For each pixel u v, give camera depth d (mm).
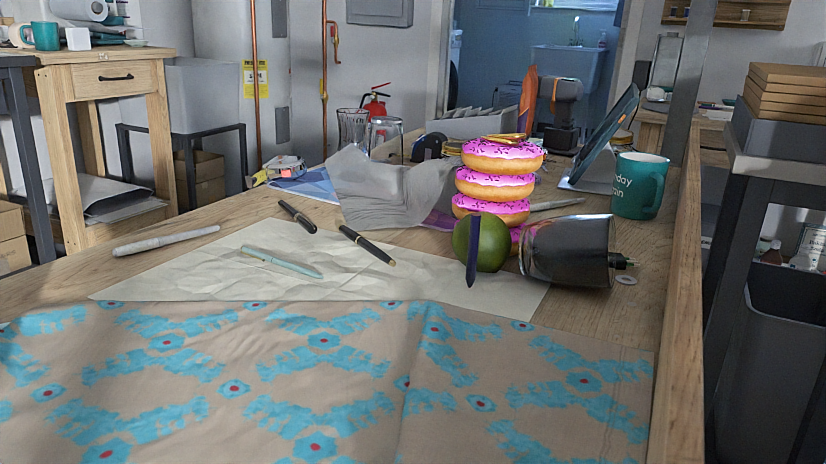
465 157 726
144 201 2562
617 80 2733
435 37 3030
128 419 425
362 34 3215
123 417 427
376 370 498
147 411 434
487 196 722
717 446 1252
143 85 2354
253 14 2905
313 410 445
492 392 478
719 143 2152
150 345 517
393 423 436
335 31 3222
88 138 2724
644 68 1279
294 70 3475
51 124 2091
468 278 653
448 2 3021
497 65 5942
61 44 2318
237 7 2899
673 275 600
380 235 805
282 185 993
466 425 419
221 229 796
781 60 2439
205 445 404
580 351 545
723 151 2155
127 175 2858
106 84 2202
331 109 3448
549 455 413
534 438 429
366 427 430
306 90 3482
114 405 438
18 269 2130
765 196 985
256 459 394
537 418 450
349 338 545
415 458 382
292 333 548
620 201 927
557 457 411
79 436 406
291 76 3497
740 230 1017
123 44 2482
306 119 3546
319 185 1004
